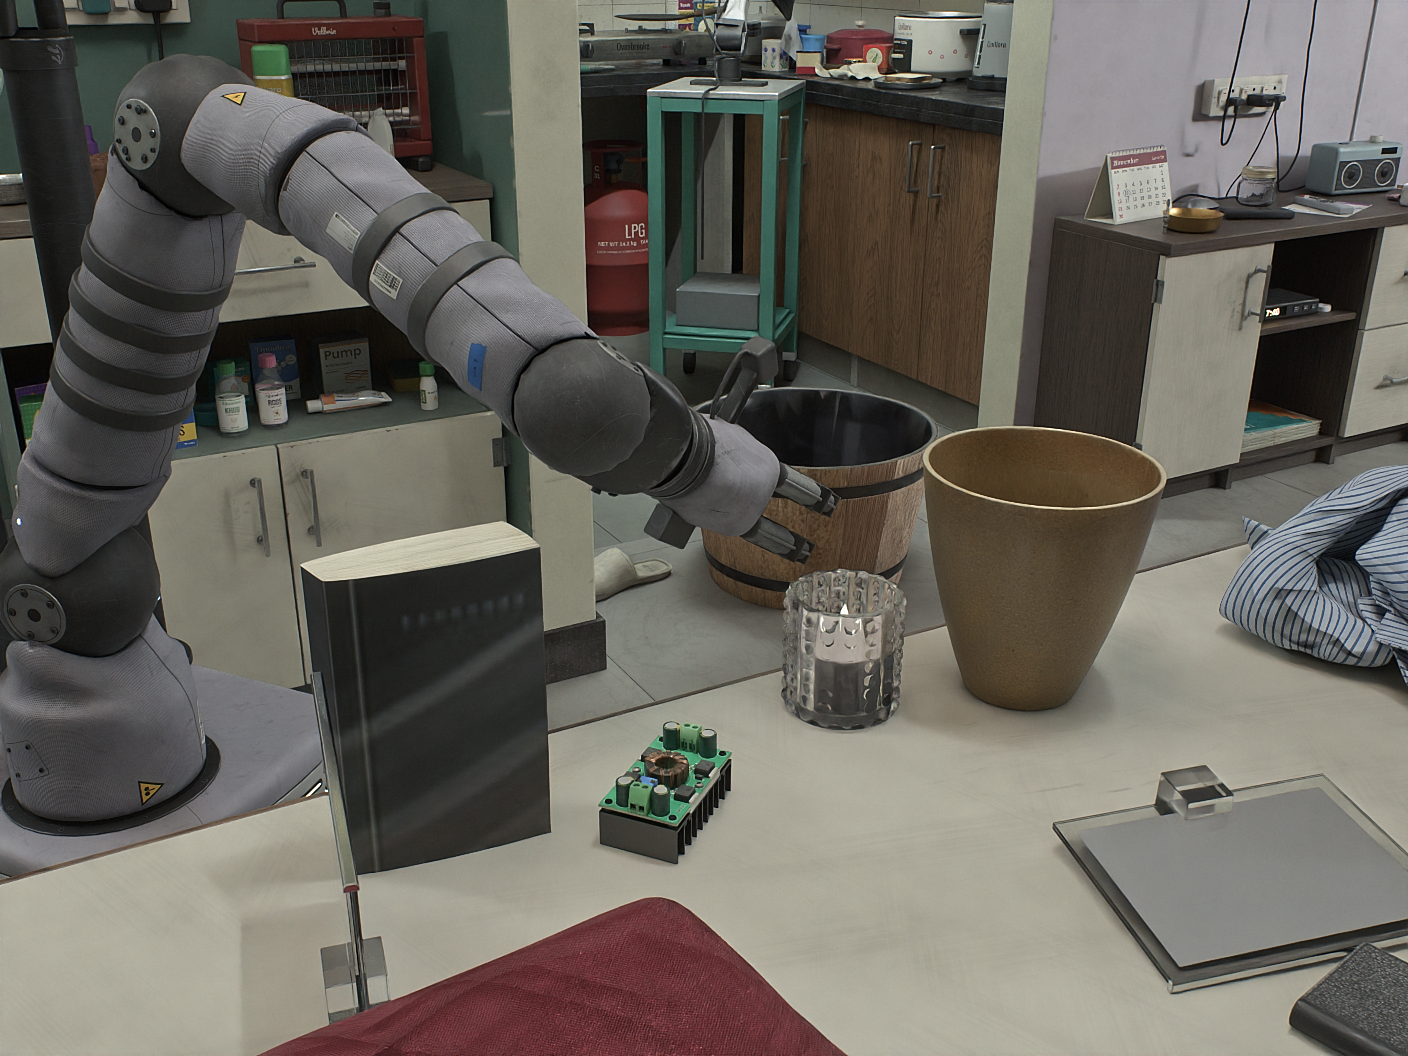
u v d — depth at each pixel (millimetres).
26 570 1012
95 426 955
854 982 673
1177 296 2994
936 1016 652
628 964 544
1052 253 3225
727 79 3662
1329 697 928
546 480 2321
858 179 3852
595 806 809
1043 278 3266
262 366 2200
